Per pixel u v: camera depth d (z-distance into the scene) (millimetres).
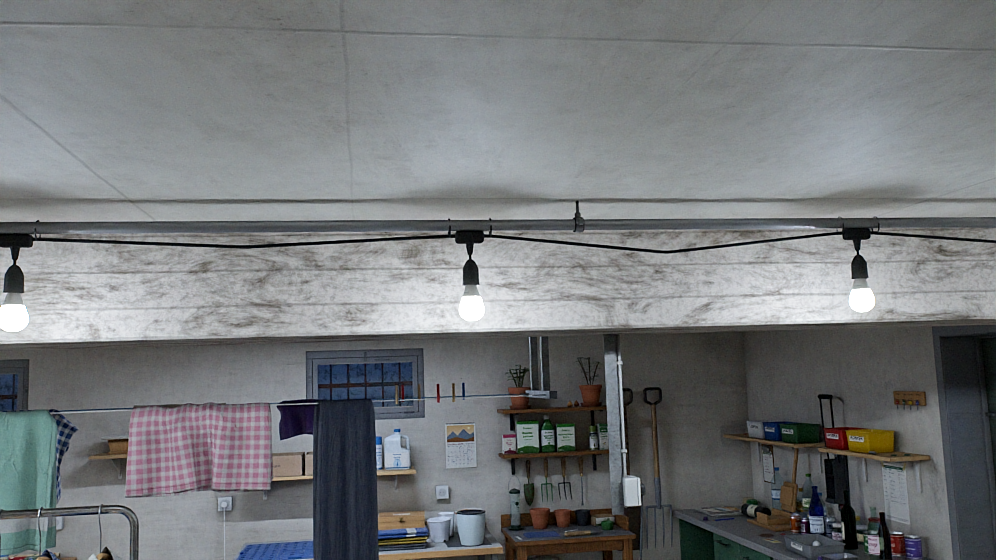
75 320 2235
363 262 2366
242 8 998
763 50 1184
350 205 2118
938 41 1172
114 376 5692
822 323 2588
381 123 1458
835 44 1171
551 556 5843
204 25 1041
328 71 1208
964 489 4139
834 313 2559
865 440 4524
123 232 1976
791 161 1821
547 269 2442
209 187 1878
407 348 6014
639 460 6159
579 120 1479
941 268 2630
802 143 1679
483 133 1537
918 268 2618
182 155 1615
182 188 1879
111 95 1275
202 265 2300
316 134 1509
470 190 1995
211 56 1139
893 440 4532
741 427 6302
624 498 2743
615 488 2751
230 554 5669
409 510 5876
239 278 2311
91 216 2145
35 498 3104
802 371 5541
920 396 4355
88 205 2018
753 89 1346
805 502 5296
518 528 5830
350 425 3281
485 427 6021
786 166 1865
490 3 1007
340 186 1911
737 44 1159
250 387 5814
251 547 5493
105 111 1347
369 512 3260
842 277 2576
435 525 5462
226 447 3176
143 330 2258
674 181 1974
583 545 5506
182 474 3136
